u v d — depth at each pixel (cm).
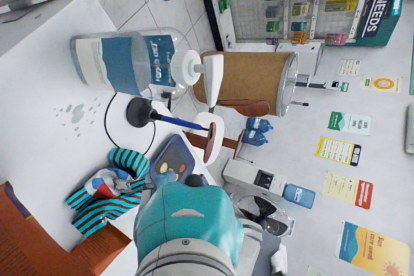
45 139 26.1
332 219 278.0
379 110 341.5
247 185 315.8
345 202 284.0
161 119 34.5
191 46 189.0
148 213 13.2
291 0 172.9
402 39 407.2
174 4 158.7
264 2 184.5
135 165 33.8
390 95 349.8
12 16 34.5
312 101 395.5
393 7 372.9
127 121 36.5
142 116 35.8
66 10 24.7
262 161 359.9
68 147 28.8
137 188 39.8
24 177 25.2
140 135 39.9
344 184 296.7
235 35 228.9
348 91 381.5
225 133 308.1
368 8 150.4
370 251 246.9
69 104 27.6
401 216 255.9
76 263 13.8
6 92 21.9
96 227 30.0
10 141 23.2
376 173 291.3
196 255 9.6
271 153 362.7
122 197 31.9
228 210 13.6
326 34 181.3
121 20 125.3
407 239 242.3
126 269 46.3
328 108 375.4
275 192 286.8
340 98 378.8
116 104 33.7
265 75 160.2
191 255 9.5
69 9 24.9
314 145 344.8
